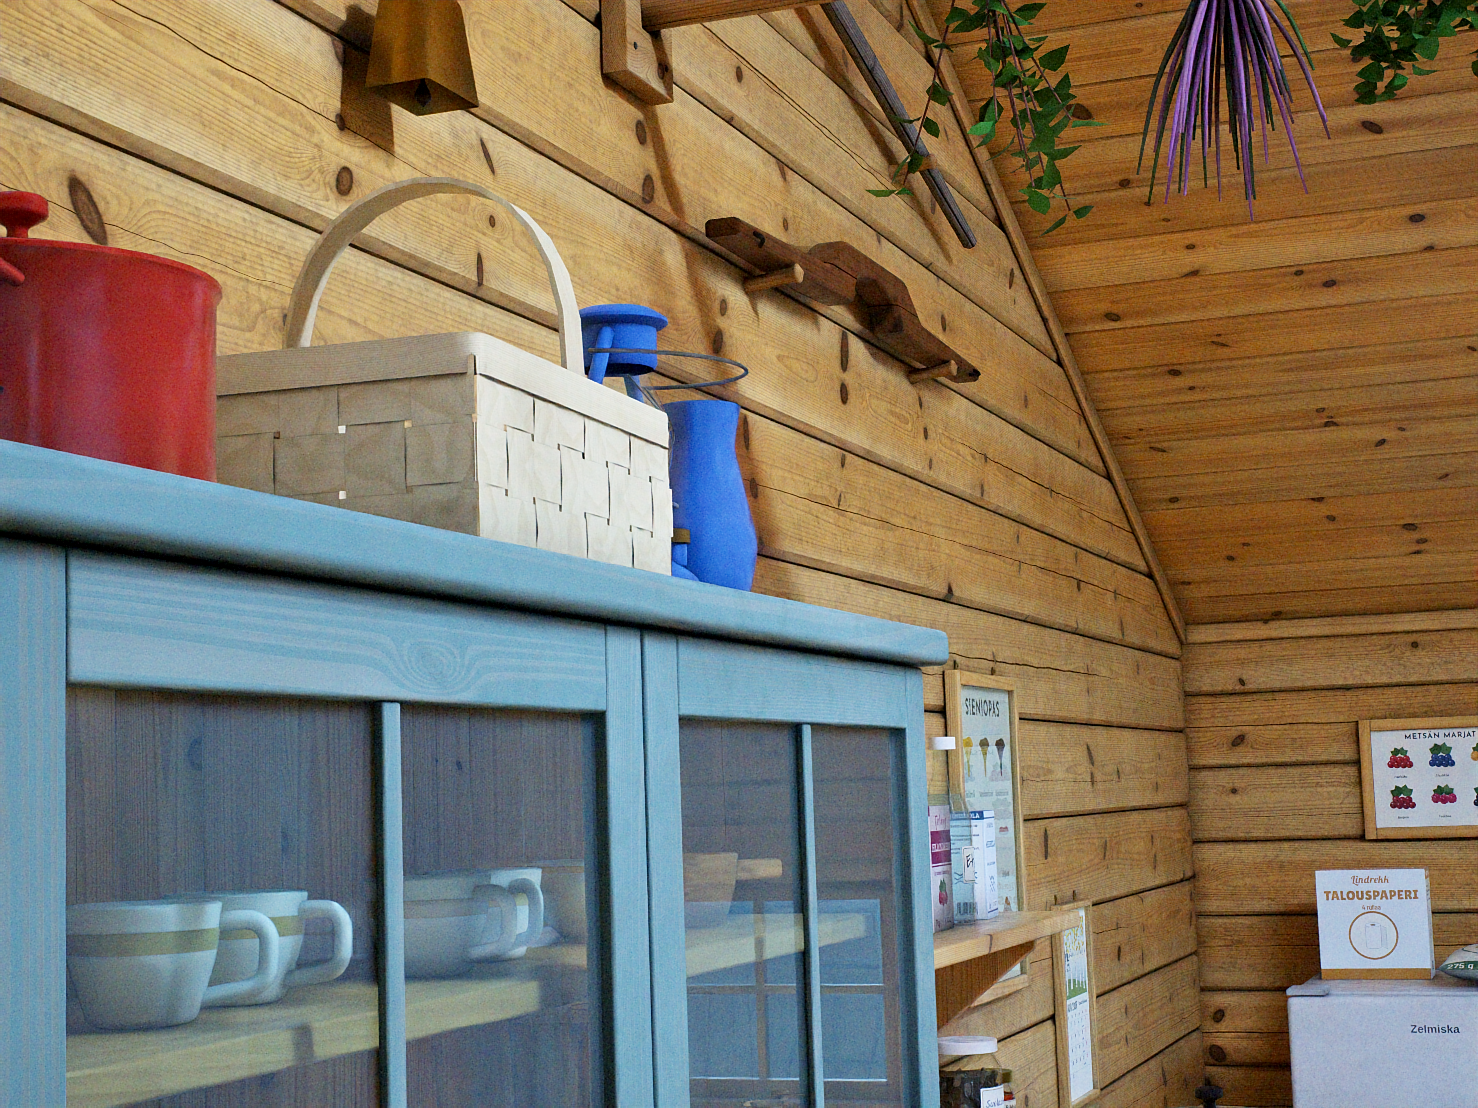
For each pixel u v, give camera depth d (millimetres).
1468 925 4892
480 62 2003
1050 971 3767
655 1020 1409
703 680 1522
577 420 1456
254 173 1645
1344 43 2017
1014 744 3571
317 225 1736
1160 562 4905
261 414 1348
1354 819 4996
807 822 1706
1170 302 4027
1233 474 4539
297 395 1342
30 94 1413
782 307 2723
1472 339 4030
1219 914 5090
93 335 1031
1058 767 3924
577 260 2170
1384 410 4268
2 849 848
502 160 2031
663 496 1605
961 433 3467
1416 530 4662
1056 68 2114
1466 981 4579
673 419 1979
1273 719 5078
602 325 1791
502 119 2044
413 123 1878
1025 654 3755
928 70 3432
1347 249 3832
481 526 1301
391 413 1322
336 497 1328
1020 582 3757
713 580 1950
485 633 1228
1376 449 4396
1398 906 4683
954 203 3316
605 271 2231
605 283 2229
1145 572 4846
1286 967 5020
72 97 1450
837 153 2972
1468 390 4177
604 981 1358
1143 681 4708
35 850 866
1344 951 4713
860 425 2984
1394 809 4960
